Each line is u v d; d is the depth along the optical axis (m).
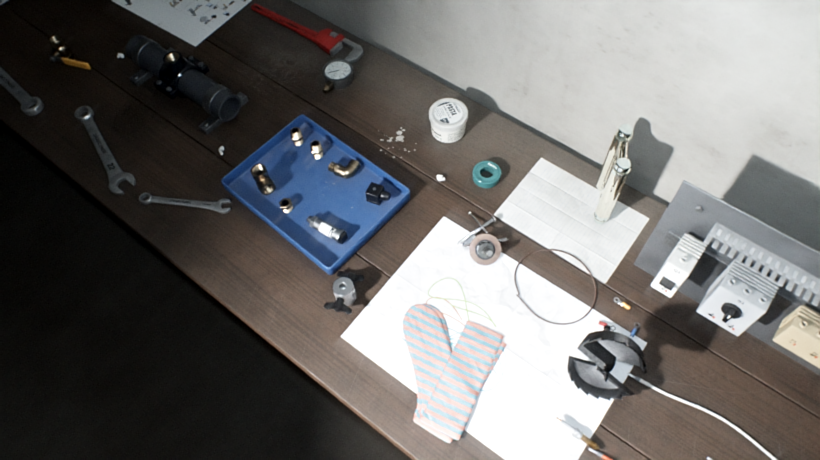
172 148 1.253
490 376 0.995
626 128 1.029
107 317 1.984
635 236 1.123
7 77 1.355
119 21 1.456
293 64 1.368
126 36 1.428
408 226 1.145
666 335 1.025
